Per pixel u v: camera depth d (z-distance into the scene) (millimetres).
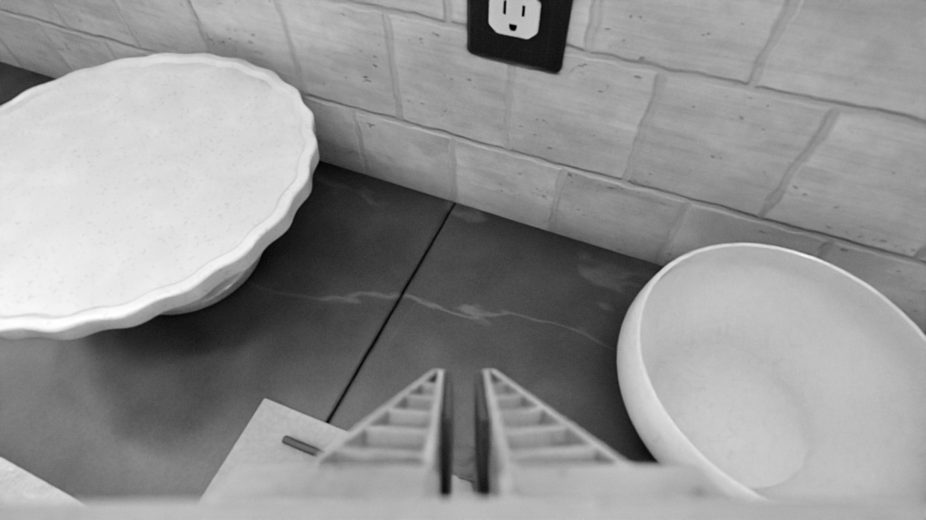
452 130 432
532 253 466
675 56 310
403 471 60
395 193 514
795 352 376
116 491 351
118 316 298
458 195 495
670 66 316
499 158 435
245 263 330
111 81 440
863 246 359
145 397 390
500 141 419
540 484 56
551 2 310
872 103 287
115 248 331
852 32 266
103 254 328
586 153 393
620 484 56
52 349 416
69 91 432
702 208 389
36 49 604
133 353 413
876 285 380
